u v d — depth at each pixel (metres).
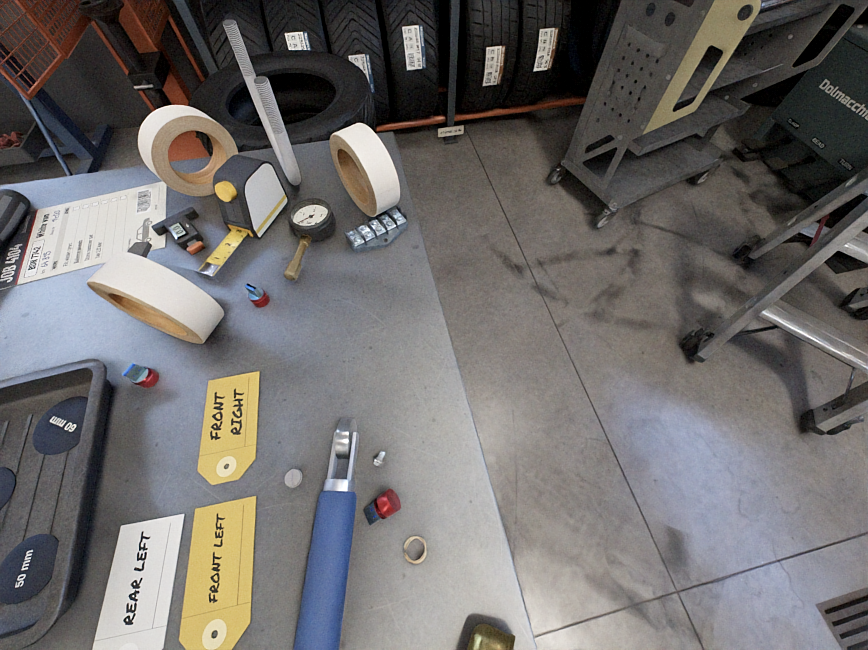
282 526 0.318
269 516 0.322
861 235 0.956
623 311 1.454
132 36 1.653
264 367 0.396
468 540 0.312
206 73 1.980
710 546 1.041
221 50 1.432
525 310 1.458
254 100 0.510
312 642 0.252
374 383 0.386
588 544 1.045
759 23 1.196
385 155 0.432
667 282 1.528
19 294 0.447
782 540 1.047
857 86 1.459
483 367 1.331
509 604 0.289
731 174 1.888
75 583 0.292
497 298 1.489
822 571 1.009
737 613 0.962
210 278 0.449
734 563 1.019
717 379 1.303
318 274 0.462
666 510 1.089
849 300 1.426
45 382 0.364
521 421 1.228
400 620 0.284
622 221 1.714
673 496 1.108
